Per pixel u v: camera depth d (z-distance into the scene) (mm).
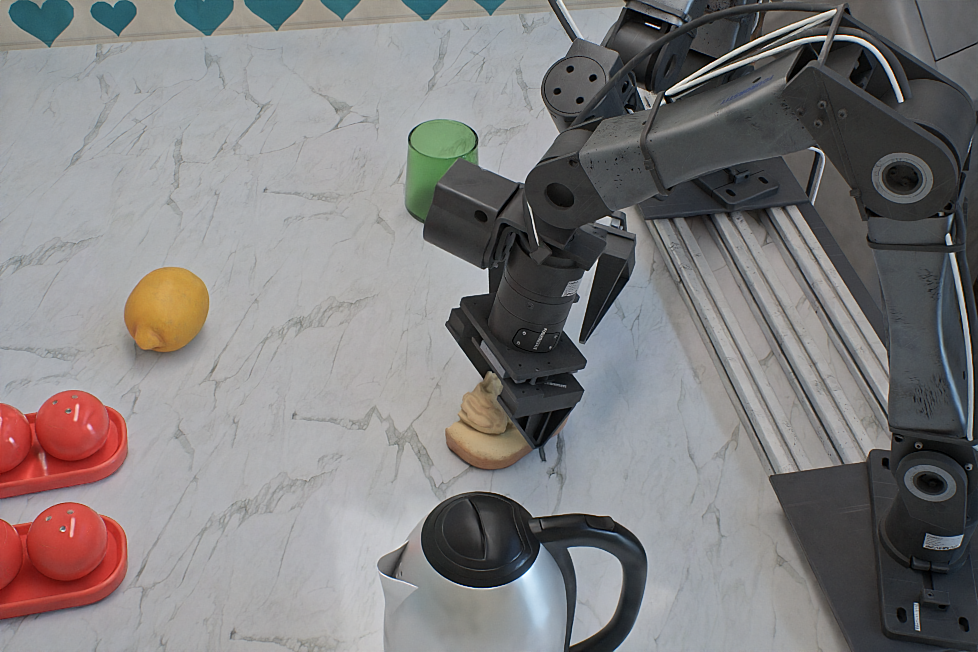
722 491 1102
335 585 1014
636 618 905
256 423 1140
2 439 1042
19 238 1319
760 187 1358
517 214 967
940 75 801
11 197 1370
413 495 1086
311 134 1480
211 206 1372
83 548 968
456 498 828
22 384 1165
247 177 1413
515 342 1017
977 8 1922
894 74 810
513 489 1095
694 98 870
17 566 975
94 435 1064
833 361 1229
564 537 816
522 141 1486
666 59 1124
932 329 849
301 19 1646
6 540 966
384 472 1104
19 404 1146
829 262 1293
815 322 1270
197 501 1072
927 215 783
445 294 1280
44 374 1175
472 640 795
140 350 1204
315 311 1254
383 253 1324
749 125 809
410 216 1372
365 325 1241
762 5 860
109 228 1337
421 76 1582
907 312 849
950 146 762
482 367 1114
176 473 1094
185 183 1400
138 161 1427
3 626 975
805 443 1148
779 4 849
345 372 1192
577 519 821
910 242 813
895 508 988
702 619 1004
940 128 762
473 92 1560
